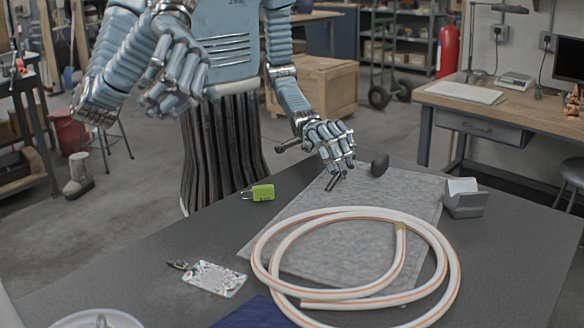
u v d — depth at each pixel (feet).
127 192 8.931
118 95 2.412
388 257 2.047
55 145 10.719
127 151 11.091
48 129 11.307
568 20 6.264
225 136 3.651
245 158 3.759
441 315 1.663
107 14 2.715
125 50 2.241
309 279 1.932
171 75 1.642
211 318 1.723
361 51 20.020
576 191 5.465
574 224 2.213
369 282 1.886
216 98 1.771
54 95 17.758
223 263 2.068
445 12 17.211
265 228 2.321
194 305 1.795
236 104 3.528
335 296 1.720
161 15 1.928
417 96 6.515
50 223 7.784
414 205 2.485
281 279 1.949
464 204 2.299
